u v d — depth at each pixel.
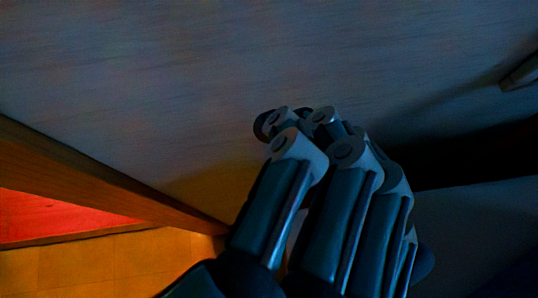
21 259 1.308
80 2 0.148
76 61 0.187
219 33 0.181
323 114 0.084
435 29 0.206
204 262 0.050
